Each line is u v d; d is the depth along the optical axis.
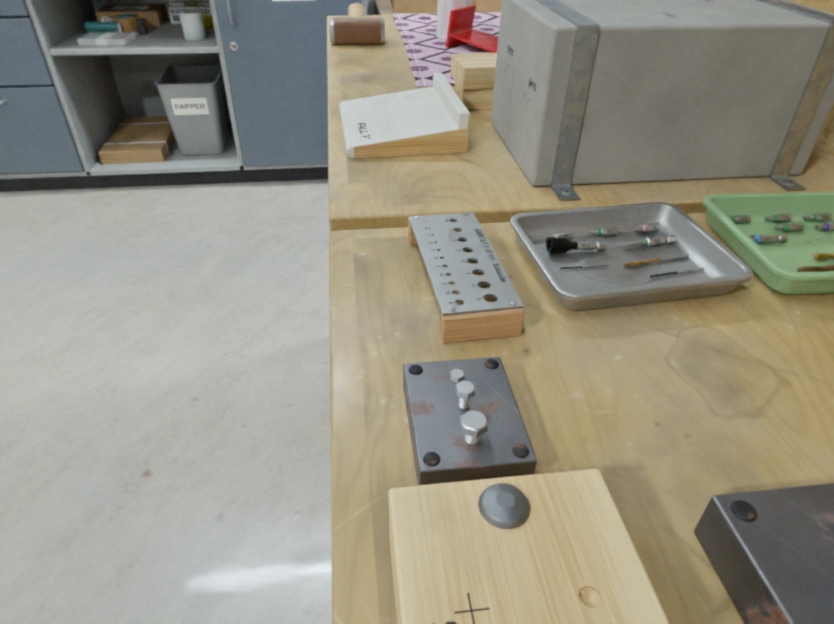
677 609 0.254
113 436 1.451
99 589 1.144
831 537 0.249
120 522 1.261
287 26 2.212
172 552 1.208
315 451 1.422
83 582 1.155
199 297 1.925
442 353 0.386
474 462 0.291
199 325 1.807
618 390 0.361
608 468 0.314
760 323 0.417
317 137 2.483
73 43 2.269
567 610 0.208
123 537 1.233
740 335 0.406
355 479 0.306
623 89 0.541
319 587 1.153
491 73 0.753
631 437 0.331
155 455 1.406
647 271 0.464
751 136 0.586
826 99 0.572
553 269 0.465
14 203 2.439
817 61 0.545
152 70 2.809
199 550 1.212
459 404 0.320
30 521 1.260
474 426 0.291
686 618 0.251
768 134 0.587
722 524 0.259
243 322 1.822
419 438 0.303
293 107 2.395
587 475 0.255
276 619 1.103
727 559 0.257
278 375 1.634
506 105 0.660
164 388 1.587
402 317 0.417
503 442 0.301
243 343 1.742
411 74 0.915
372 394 0.355
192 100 2.456
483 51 1.032
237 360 1.681
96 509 1.286
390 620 0.248
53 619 1.097
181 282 1.993
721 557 0.261
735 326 0.414
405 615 0.206
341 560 0.270
